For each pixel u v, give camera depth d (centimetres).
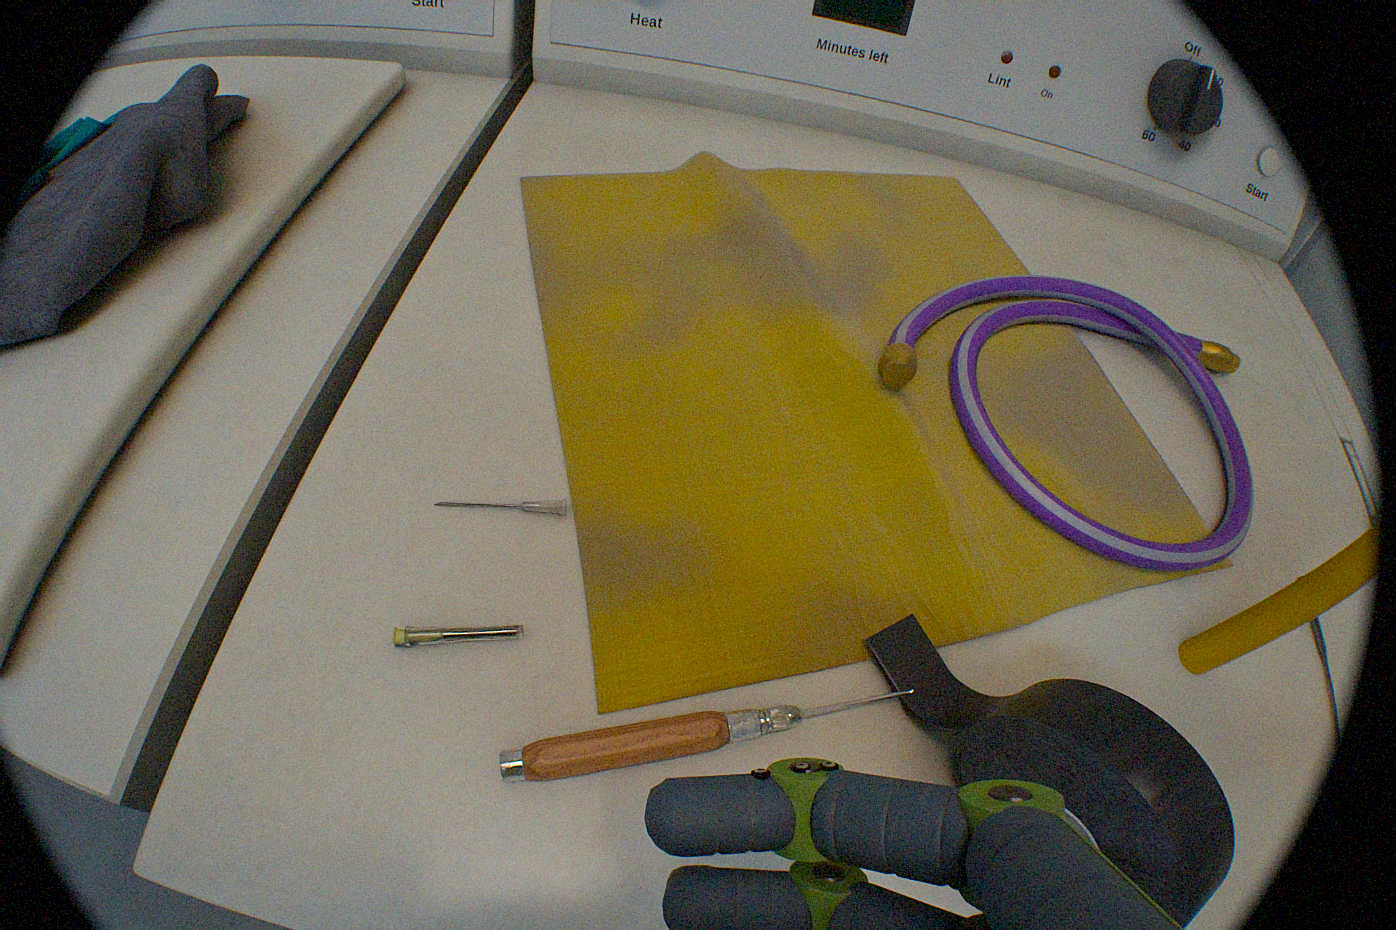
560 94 45.8
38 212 26.0
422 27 43.9
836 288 36.1
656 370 31.2
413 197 37.1
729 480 28.1
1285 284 45.8
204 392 27.8
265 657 21.8
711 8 42.1
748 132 45.4
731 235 37.0
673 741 20.7
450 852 19.3
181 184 28.4
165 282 28.4
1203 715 24.2
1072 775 16.3
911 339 31.4
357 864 18.7
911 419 29.3
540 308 32.6
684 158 42.3
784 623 24.6
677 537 26.2
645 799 20.8
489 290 33.2
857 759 22.2
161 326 26.9
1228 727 24.0
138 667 20.9
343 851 18.8
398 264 34.6
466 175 41.8
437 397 29.0
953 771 22.3
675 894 10.3
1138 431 32.8
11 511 21.1
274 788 19.5
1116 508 29.7
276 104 38.3
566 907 18.8
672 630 24.0
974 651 24.9
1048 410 32.8
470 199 37.4
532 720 21.8
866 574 26.2
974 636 25.0
